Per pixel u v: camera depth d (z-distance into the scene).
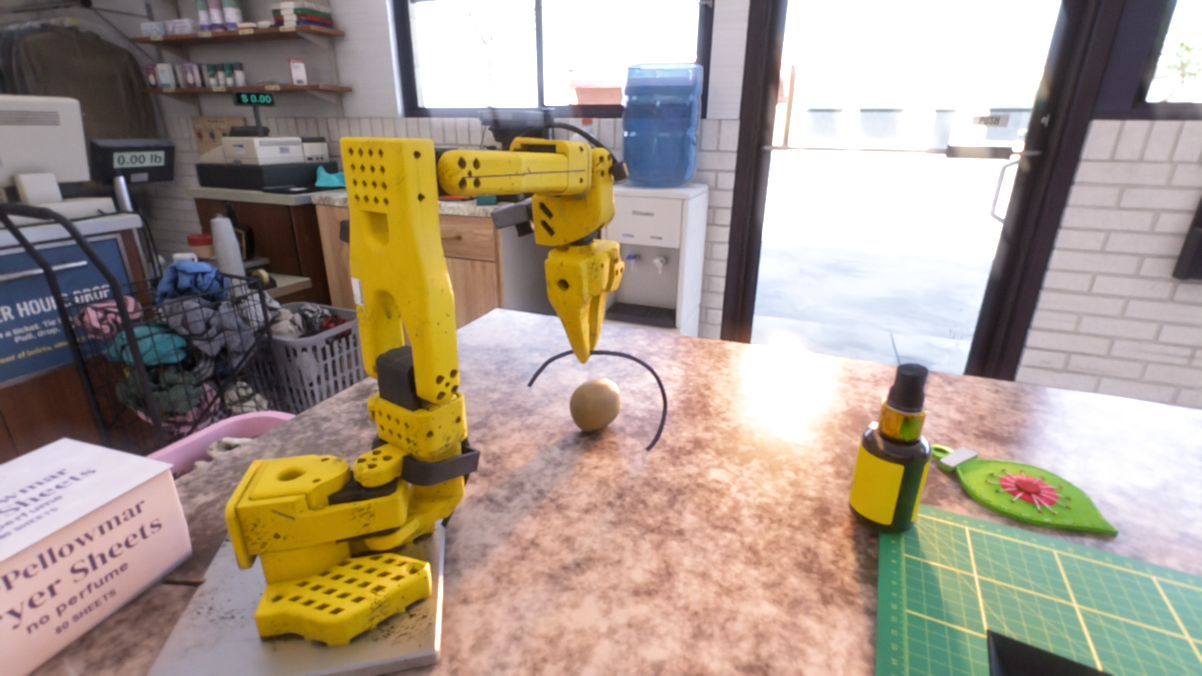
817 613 0.322
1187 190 1.606
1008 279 1.970
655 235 1.870
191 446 0.862
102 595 0.309
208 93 2.837
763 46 1.950
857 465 0.388
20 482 0.318
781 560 0.361
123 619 0.314
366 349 0.324
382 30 2.412
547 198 0.425
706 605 0.327
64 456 0.344
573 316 0.432
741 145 2.038
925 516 0.399
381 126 2.574
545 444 0.491
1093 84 1.625
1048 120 1.770
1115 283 1.736
